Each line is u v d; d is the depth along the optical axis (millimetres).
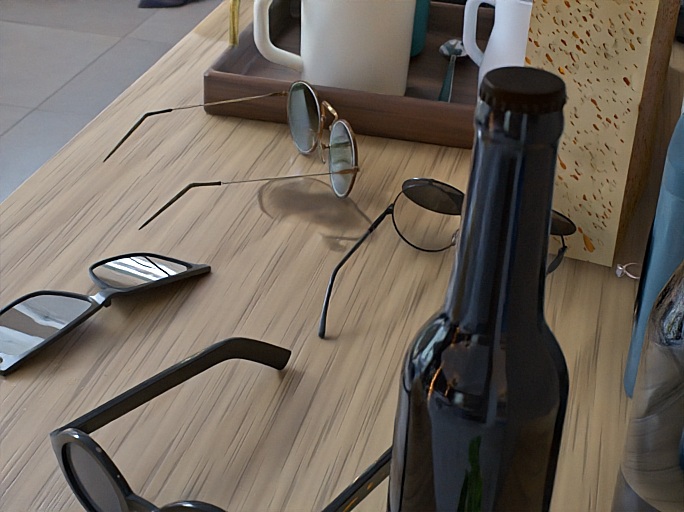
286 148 863
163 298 679
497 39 877
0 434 567
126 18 3866
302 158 850
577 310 692
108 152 841
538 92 350
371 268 721
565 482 559
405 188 729
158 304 673
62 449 511
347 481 551
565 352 654
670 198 564
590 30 683
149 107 914
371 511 534
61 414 582
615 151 708
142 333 647
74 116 3171
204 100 905
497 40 876
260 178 819
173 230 748
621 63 685
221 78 892
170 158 838
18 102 3230
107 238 735
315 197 796
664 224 571
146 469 551
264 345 611
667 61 788
